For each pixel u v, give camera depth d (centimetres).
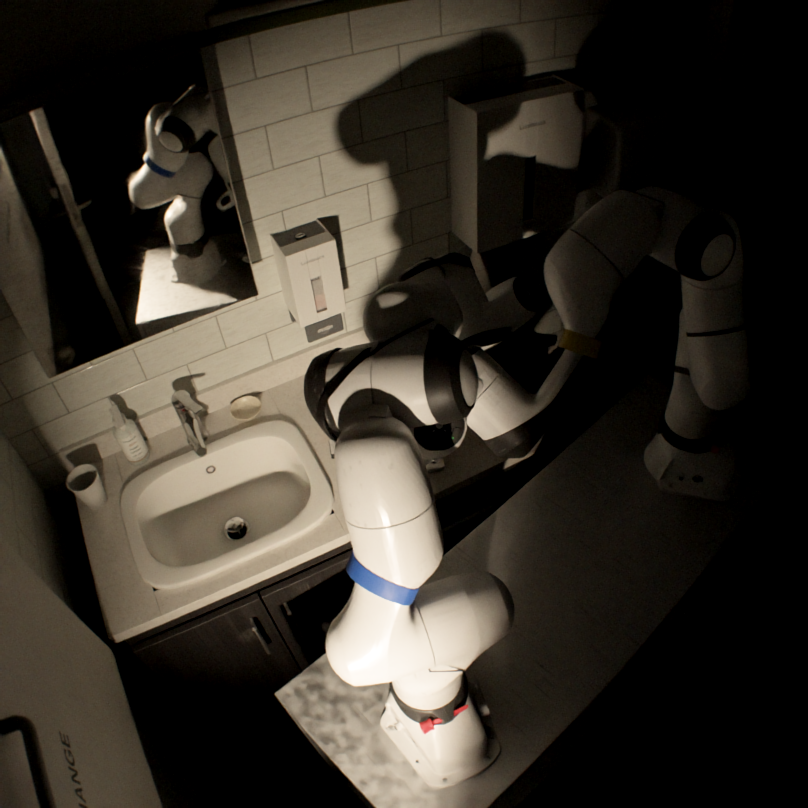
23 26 88.5
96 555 135.2
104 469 151.7
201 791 161.0
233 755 181.2
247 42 109.8
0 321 120.3
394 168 143.5
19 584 84.7
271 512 156.8
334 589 150.6
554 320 205.7
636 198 88.2
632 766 171.3
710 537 129.2
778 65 163.2
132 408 151.3
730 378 108.3
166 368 149.1
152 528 147.4
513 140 138.5
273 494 160.0
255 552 133.2
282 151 128.3
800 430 250.8
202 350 150.9
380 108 131.9
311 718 110.1
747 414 253.0
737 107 167.2
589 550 129.9
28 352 128.1
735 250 98.0
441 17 123.4
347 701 112.1
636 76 156.0
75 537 163.9
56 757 68.3
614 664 113.1
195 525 155.1
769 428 244.3
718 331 107.1
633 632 117.0
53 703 76.4
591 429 151.2
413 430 90.8
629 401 156.2
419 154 144.0
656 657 194.1
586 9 136.1
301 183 135.3
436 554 79.0
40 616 87.4
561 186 153.9
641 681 189.3
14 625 76.2
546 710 108.5
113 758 87.2
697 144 176.2
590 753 175.6
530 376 218.9
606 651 115.0
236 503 159.0
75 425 146.0
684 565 125.4
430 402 76.7
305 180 135.2
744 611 200.9
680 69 160.7
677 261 91.0
